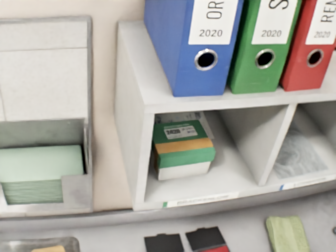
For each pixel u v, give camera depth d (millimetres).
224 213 1172
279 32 518
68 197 838
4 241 1017
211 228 1116
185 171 708
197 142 707
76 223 1075
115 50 791
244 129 759
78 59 779
